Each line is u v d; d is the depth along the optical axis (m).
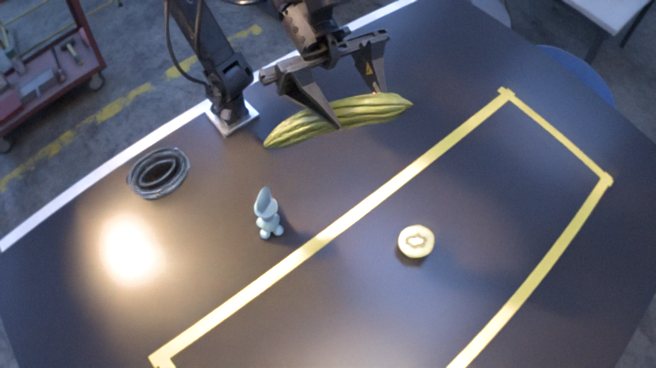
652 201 0.744
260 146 0.811
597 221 0.721
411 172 0.780
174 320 0.629
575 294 0.643
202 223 0.722
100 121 2.064
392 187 0.762
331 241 0.706
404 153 0.803
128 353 0.596
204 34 0.674
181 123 0.848
